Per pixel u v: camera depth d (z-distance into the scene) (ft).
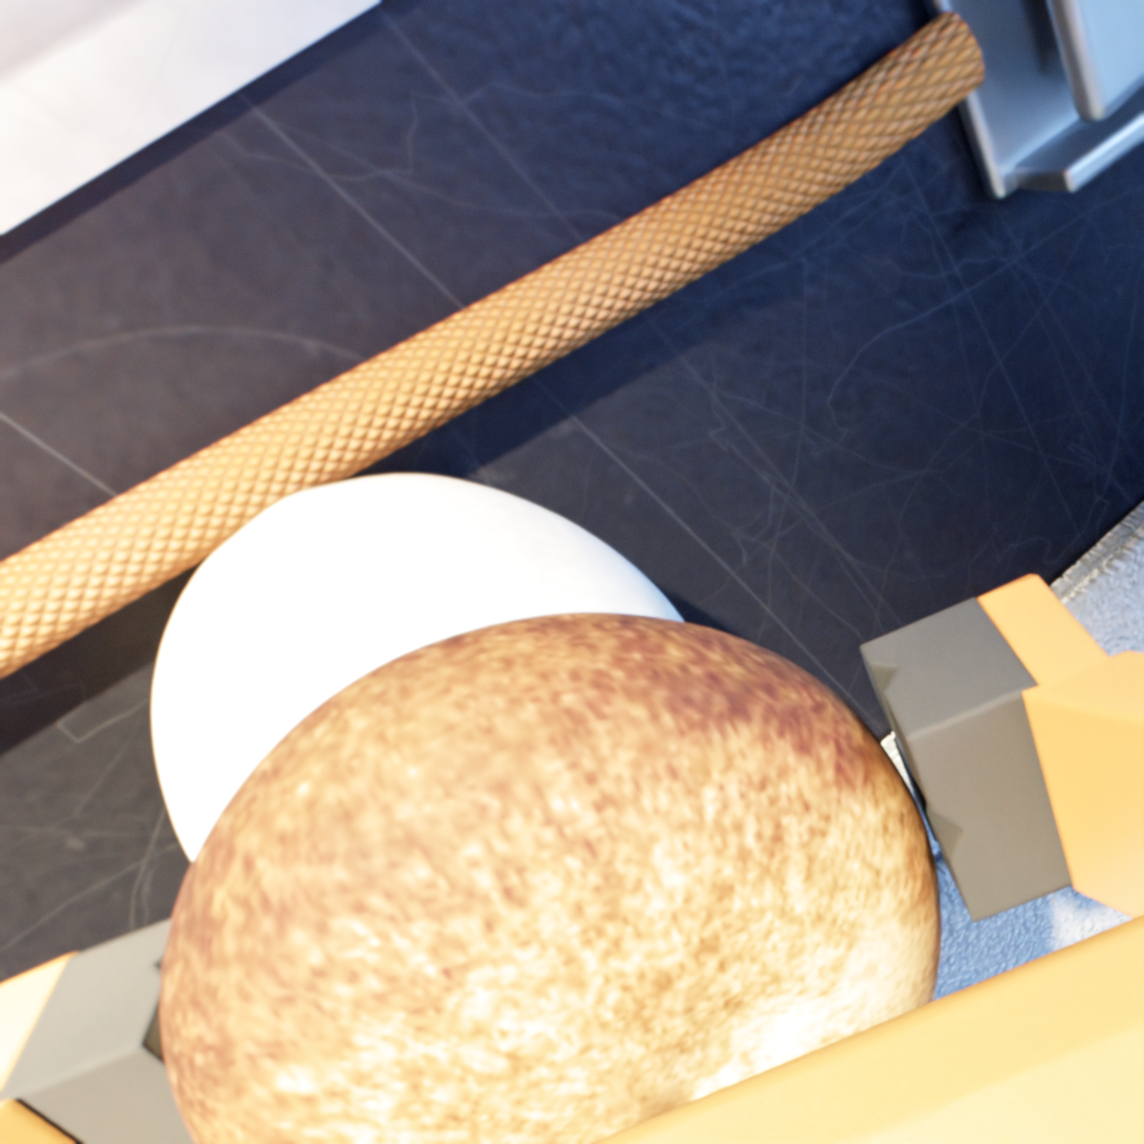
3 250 0.313
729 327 0.435
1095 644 0.239
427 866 0.189
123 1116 0.235
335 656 0.273
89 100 0.305
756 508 0.477
